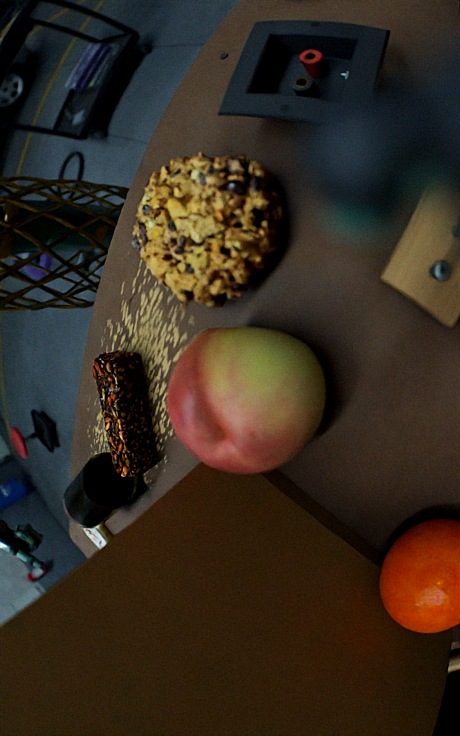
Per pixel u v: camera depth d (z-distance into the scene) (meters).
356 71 0.070
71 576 0.091
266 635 0.104
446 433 0.136
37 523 3.809
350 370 0.158
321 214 0.138
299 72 0.096
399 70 0.077
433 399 0.136
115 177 1.237
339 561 0.159
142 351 0.239
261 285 0.169
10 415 3.520
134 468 0.249
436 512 0.149
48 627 0.068
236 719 0.062
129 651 0.076
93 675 0.060
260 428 0.116
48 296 1.885
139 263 0.213
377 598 0.142
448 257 0.093
